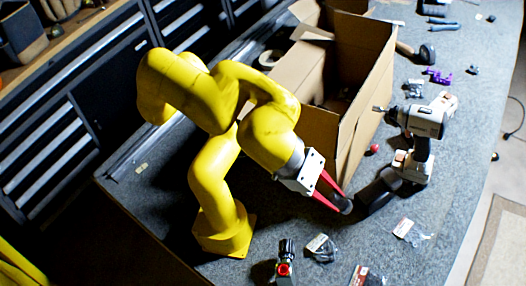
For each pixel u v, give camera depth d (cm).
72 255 198.7
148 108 67.7
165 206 109.9
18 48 162.9
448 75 125.6
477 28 142.4
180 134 131.0
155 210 109.5
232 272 91.2
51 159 194.7
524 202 165.4
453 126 109.1
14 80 162.3
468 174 95.9
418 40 143.2
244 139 58.4
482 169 97.5
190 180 79.5
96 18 190.4
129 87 226.0
